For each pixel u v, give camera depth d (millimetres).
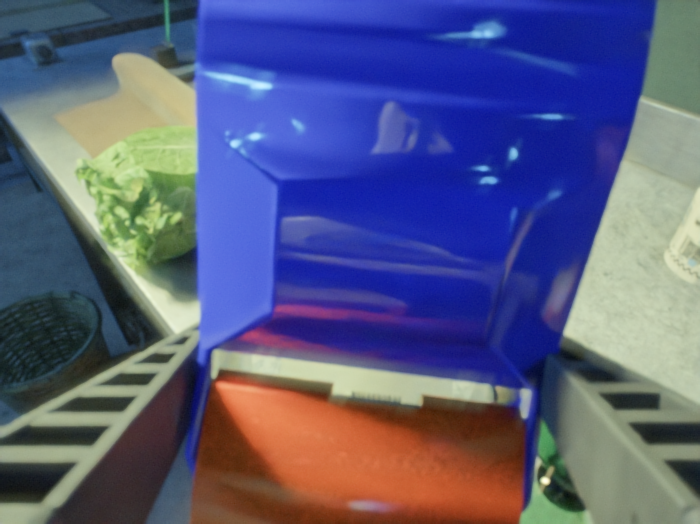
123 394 88
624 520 72
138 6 1166
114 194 435
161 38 1000
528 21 81
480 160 86
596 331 435
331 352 105
